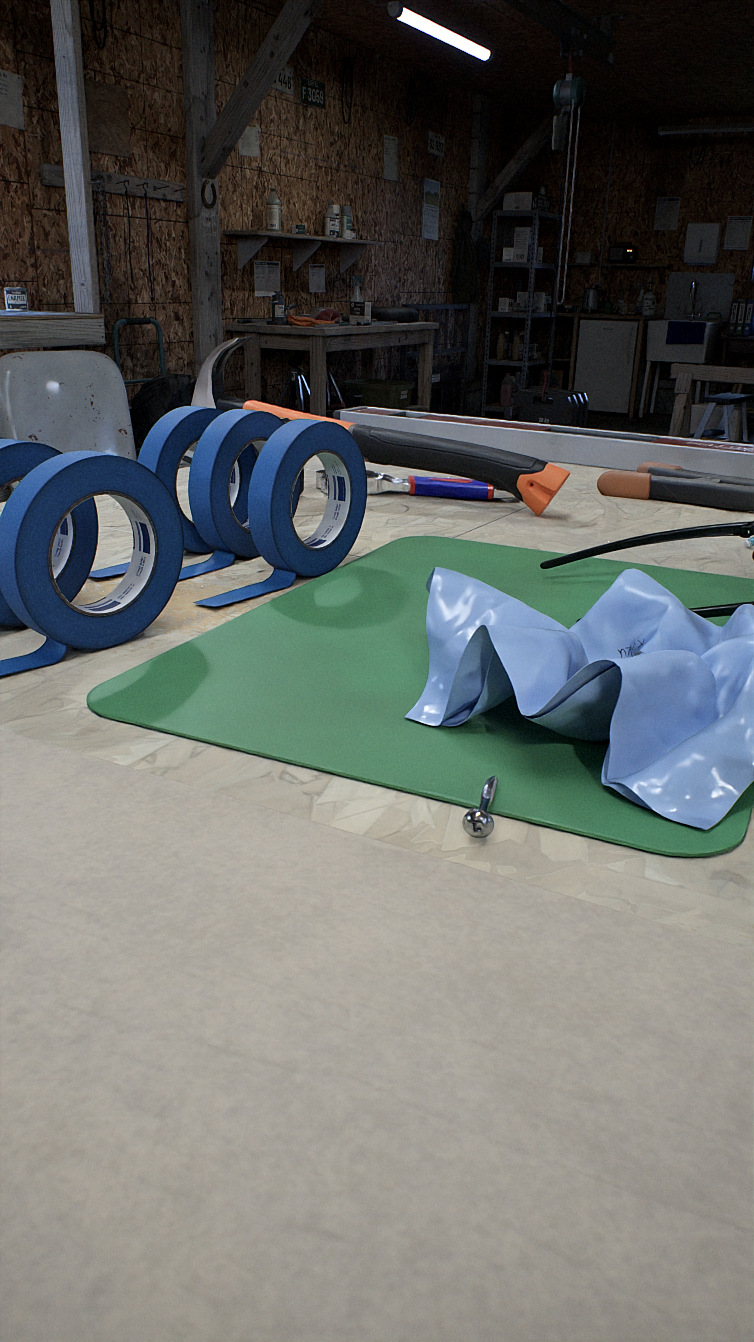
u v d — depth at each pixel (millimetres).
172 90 5157
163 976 257
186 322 5593
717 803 361
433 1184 200
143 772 362
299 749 405
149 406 4757
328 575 643
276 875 302
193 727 422
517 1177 202
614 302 9811
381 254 7322
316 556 639
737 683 400
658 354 9088
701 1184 201
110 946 268
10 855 308
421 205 7712
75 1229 188
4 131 4326
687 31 5990
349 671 486
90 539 564
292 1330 171
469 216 8273
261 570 659
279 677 477
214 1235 188
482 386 9216
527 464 812
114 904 286
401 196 7416
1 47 4235
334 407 6298
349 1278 181
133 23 4843
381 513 829
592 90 7876
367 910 286
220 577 641
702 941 276
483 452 821
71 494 474
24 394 3184
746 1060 234
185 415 649
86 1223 190
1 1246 185
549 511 853
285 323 5842
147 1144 207
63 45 3301
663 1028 244
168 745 410
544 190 8904
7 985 252
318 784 382
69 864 304
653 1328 173
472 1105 219
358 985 256
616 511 860
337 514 660
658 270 9535
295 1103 218
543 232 9922
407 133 7319
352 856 313
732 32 5985
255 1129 212
